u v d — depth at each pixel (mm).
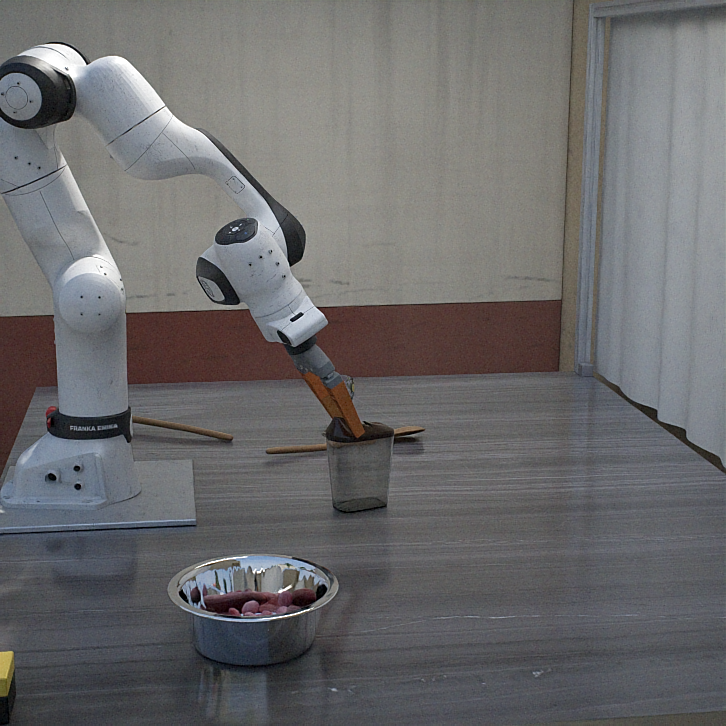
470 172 3279
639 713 1445
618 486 2218
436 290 3331
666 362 2592
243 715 1436
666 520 2054
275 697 1477
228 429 2549
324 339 3304
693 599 1752
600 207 3110
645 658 1578
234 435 2509
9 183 1970
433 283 3325
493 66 3230
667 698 1479
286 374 3306
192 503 2091
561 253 3372
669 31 2561
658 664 1563
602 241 2967
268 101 3146
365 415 2655
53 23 3015
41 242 2013
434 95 3219
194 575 1648
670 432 2763
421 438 2495
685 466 2330
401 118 3216
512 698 1477
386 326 3327
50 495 2081
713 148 2347
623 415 2664
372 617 1691
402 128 3222
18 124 1887
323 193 3221
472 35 3203
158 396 2797
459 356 3382
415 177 3255
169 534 1983
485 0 3190
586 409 2709
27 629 1650
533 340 3410
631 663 1565
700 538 1977
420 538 1972
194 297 3218
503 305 3374
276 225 2013
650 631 1653
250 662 1545
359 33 3151
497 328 3384
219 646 1544
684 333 2542
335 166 3212
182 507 2072
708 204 2374
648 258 2690
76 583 1796
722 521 2051
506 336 3394
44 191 1973
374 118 3203
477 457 2377
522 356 3415
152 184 3138
